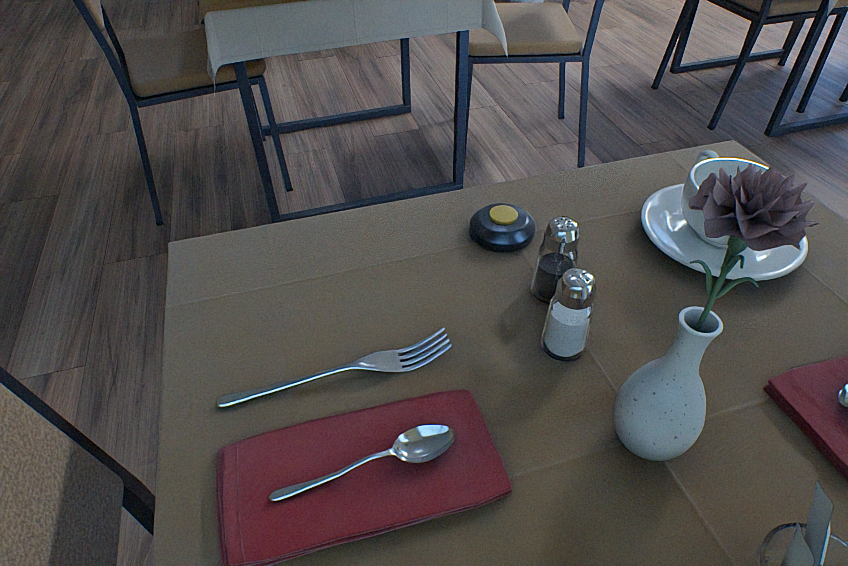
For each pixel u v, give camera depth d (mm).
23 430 446
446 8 1524
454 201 658
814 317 518
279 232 621
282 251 597
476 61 1817
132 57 1740
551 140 2244
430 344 488
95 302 1619
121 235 1842
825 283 550
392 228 623
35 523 425
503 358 489
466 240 606
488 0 1530
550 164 2116
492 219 592
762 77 2635
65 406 1363
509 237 582
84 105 2529
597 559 367
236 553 362
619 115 2386
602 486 403
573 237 485
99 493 515
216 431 440
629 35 3038
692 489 400
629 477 408
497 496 396
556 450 424
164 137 2307
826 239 598
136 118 1645
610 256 584
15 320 1572
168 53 1758
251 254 595
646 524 383
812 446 423
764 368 477
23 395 479
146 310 1593
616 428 414
